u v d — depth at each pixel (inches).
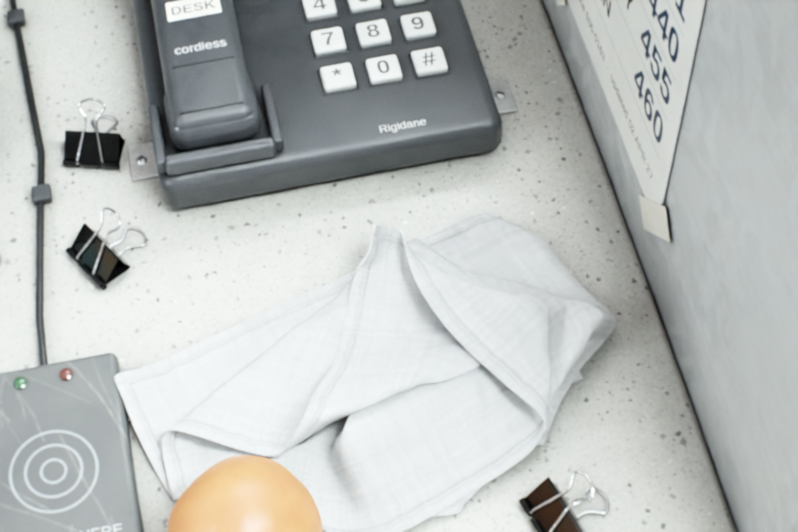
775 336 24.52
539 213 32.51
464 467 28.88
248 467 26.36
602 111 32.72
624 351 30.59
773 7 21.85
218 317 31.11
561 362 29.61
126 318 31.10
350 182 33.00
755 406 26.18
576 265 31.76
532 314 29.41
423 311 30.53
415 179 33.03
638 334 30.81
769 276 24.29
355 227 32.34
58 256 31.98
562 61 34.94
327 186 32.94
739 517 28.23
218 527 25.57
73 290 31.49
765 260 24.34
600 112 32.90
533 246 31.34
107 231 32.33
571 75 34.82
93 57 35.11
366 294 30.70
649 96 28.81
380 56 33.46
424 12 33.98
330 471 29.01
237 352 30.56
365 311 30.51
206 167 31.58
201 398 29.99
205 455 29.14
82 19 35.80
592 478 29.02
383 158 32.44
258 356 30.22
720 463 28.87
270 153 31.69
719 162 25.69
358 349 29.96
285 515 25.94
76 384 29.61
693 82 26.23
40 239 31.94
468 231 32.11
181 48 32.28
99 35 35.50
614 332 30.84
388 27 33.89
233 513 25.63
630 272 31.65
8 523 27.93
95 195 32.87
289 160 31.96
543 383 29.13
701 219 27.30
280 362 29.99
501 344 29.29
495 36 35.35
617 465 29.17
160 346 30.73
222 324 31.01
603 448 29.38
